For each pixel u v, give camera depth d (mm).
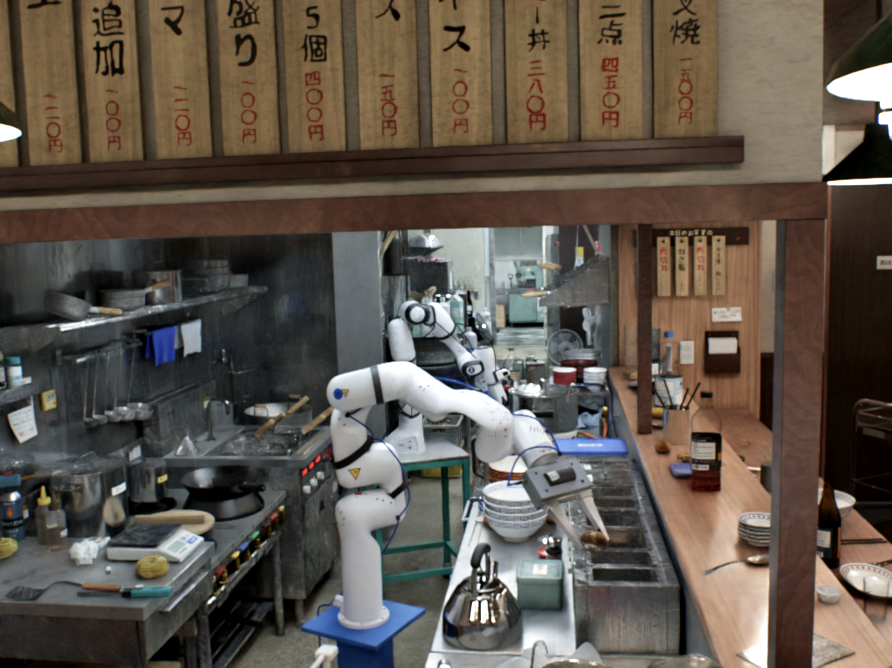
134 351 3652
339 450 2024
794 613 1101
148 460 3557
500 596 2021
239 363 5040
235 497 3443
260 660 3592
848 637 1474
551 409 3631
